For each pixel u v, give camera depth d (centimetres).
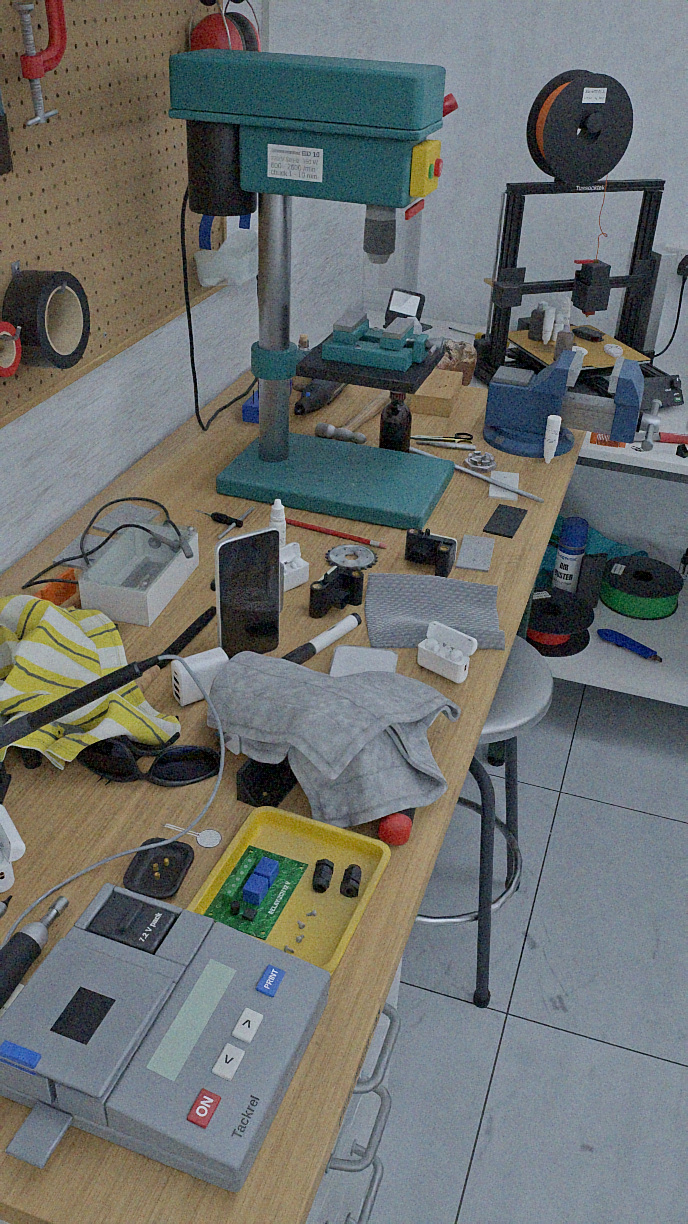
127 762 100.4
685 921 198.4
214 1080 71.1
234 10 165.0
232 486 153.3
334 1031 80.0
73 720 103.1
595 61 222.5
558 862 210.1
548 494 159.5
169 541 130.0
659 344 249.4
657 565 259.6
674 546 275.1
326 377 141.0
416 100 121.3
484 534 148.0
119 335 149.8
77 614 117.9
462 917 173.7
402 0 228.3
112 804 99.8
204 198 137.4
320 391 180.7
